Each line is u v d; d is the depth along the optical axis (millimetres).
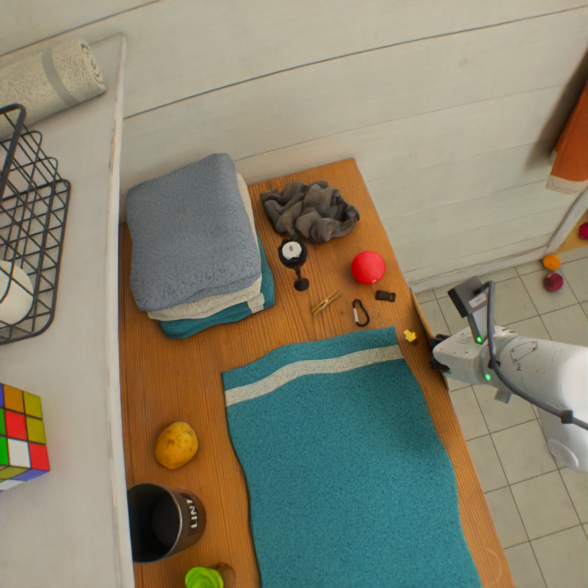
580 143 968
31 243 440
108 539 289
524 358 444
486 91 919
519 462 1443
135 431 791
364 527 655
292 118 888
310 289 877
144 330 891
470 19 749
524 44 819
